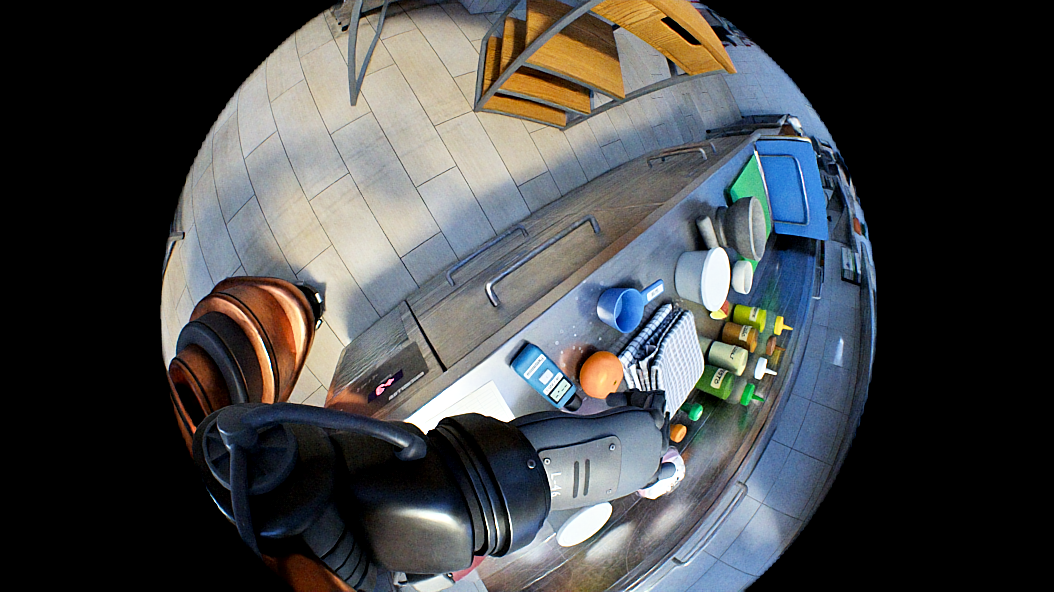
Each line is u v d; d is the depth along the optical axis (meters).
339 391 0.537
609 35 0.757
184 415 0.115
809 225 0.629
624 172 1.029
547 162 1.272
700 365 0.465
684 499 0.415
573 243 0.554
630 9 0.328
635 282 0.433
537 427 0.117
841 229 0.743
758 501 0.446
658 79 1.526
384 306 1.078
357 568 0.053
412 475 0.072
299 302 0.713
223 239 0.666
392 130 0.936
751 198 0.440
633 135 1.486
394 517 0.062
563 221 0.752
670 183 0.610
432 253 1.128
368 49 0.746
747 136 0.769
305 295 0.774
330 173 0.866
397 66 0.849
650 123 1.540
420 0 0.718
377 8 0.629
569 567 0.403
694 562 0.421
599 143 1.384
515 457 0.090
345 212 0.934
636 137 1.499
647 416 0.129
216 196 0.584
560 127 1.220
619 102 0.888
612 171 1.190
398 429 0.079
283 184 0.774
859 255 0.535
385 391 0.426
